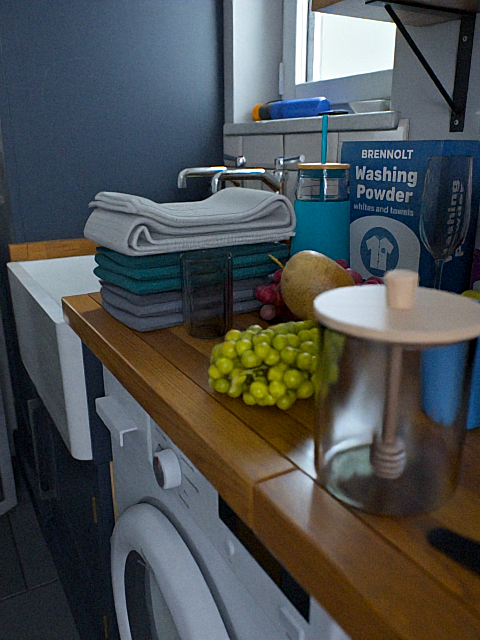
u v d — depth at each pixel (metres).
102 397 0.860
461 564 0.310
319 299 0.366
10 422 2.088
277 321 0.750
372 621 0.289
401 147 0.762
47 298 1.030
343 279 0.603
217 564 0.602
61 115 1.350
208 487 0.575
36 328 1.081
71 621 1.382
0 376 2.026
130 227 0.660
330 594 0.320
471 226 0.782
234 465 0.412
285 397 0.489
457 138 0.915
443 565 0.312
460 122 0.900
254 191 0.789
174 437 0.513
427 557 0.318
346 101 1.320
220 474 0.433
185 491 0.638
